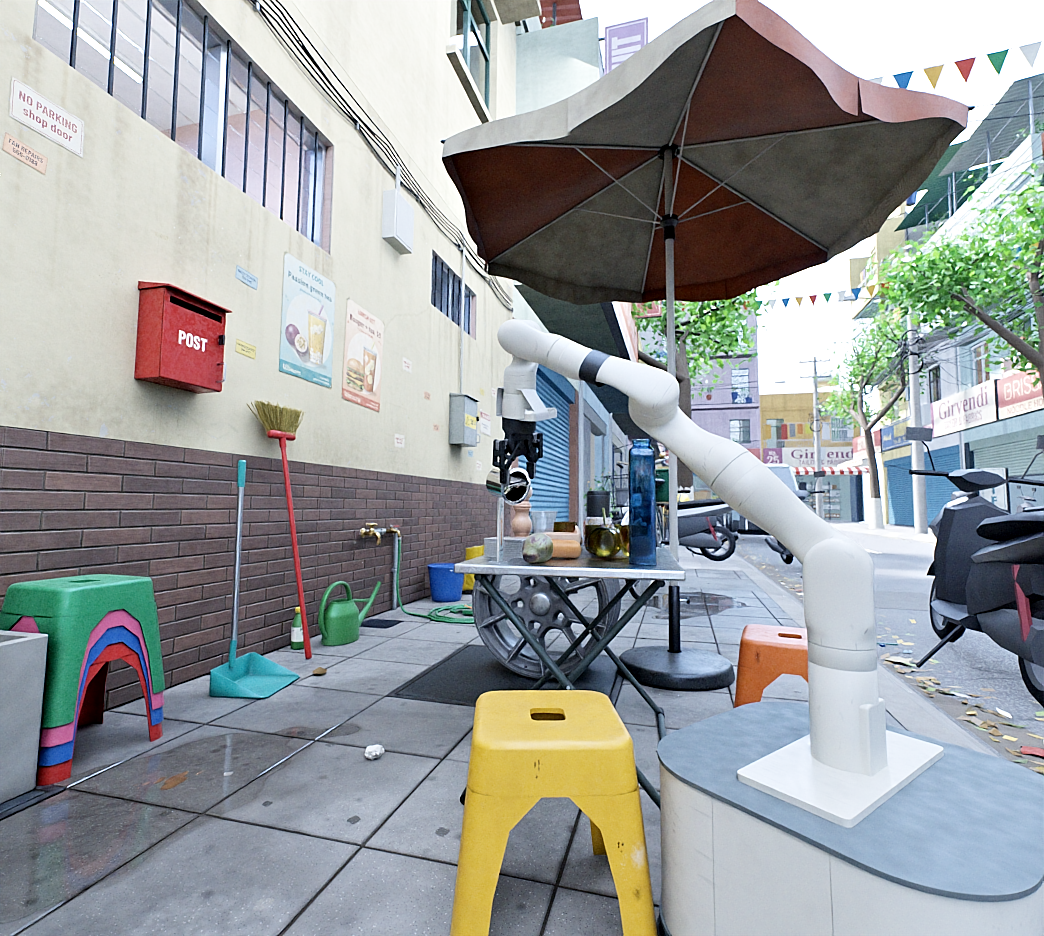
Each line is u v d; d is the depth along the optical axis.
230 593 2.340
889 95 1.710
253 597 2.467
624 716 1.817
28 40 1.634
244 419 2.427
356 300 3.295
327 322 3.012
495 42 6.019
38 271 1.649
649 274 3.297
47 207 1.676
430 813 1.232
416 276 4.065
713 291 3.172
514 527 1.601
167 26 2.919
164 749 1.542
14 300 1.589
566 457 10.178
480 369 5.378
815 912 0.647
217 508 2.279
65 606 1.418
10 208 1.584
